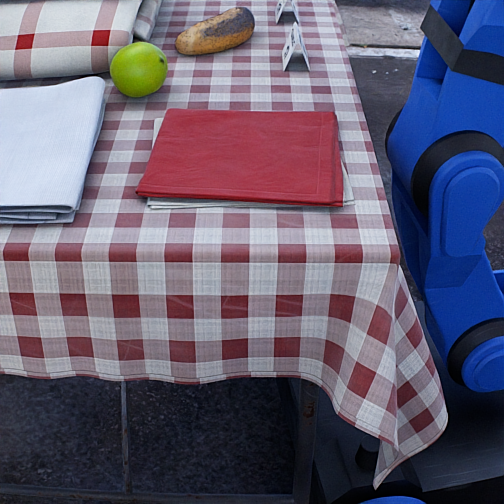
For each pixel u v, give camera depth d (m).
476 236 1.089
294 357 0.793
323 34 1.185
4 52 1.023
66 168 0.800
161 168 0.831
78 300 0.752
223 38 1.104
